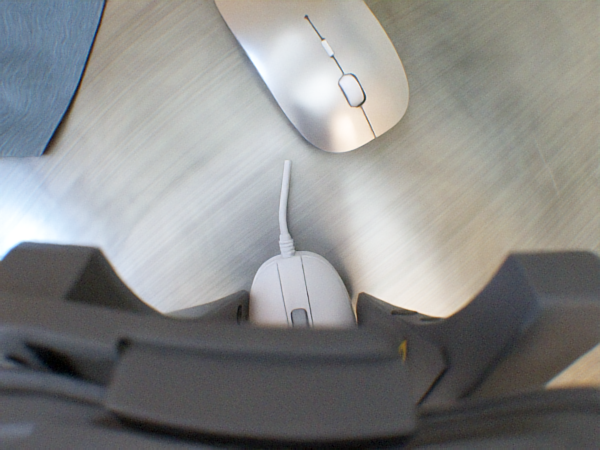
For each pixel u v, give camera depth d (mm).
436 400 62
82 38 142
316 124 136
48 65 141
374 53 129
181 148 152
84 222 154
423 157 154
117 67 146
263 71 129
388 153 154
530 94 152
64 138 149
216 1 129
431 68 150
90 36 142
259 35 125
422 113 152
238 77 149
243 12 125
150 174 153
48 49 141
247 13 124
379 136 153
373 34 127
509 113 153
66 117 148
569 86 151
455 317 58
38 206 152
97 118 149
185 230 156
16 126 142
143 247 156
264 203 155
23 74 137
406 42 148
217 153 152
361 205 156
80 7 139
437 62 149
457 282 161
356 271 159
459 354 55
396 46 148
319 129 137
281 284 140
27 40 140
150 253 156
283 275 141
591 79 151
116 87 147
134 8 143
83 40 142
